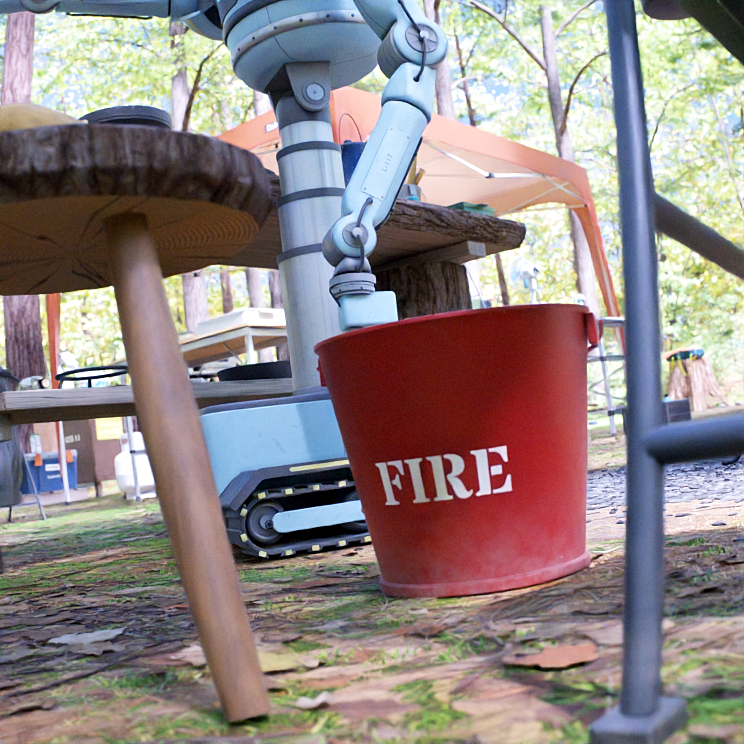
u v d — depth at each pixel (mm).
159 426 534
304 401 1497
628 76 478
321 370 991
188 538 520
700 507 1231
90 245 637
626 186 461
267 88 1735
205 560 517
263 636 757
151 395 539
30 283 722
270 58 1626
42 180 507
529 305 829
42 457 8152
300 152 1648
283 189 1675
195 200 572
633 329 438
